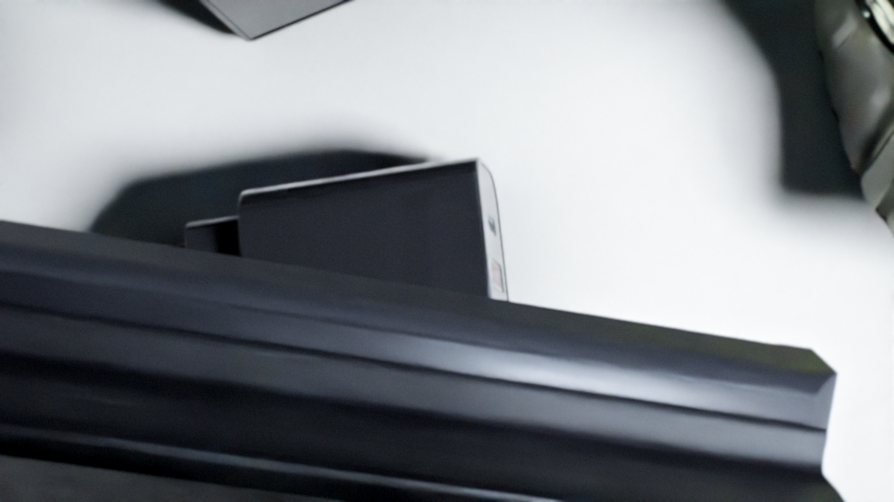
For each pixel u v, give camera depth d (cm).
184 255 12.6
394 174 44.3
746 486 12.4
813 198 45.0
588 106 46.2
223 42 48.1
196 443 11.2
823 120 45.2
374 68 47.3
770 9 45.8
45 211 48.3
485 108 46.7
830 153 45.1
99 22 48.8
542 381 12.6
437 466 11.6
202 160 47.7
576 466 12.0
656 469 12.3
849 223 44.7
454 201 43.7
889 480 43.7
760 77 45.6
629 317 45.3
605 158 46.0
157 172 47.9
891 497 43.6
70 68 48.7
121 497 9.4
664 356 12.9
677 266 45.3
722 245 45.2
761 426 12.8
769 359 13.2
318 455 11.4
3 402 11.1
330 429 11.7
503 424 12.4
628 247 45.6
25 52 49.0
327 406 12.1
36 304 11.9
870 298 44.4
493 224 45.3
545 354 12.6
